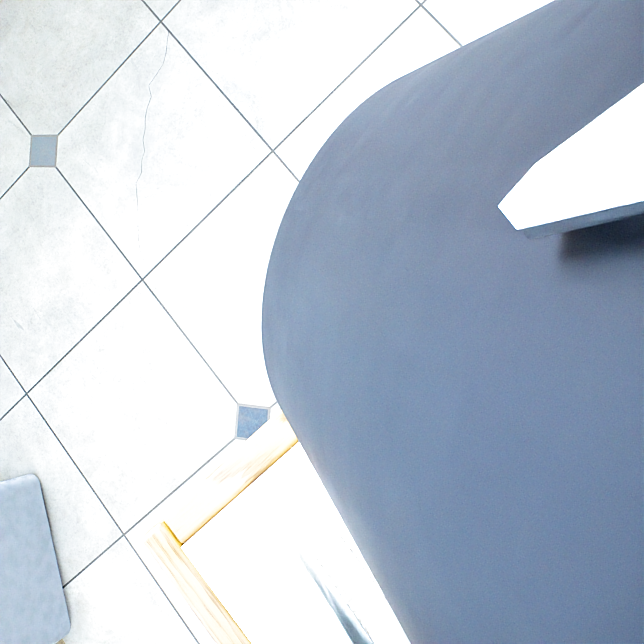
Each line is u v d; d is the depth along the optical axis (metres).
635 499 0.051
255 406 1.264
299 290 0.158
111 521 1.357
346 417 0.118
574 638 0.055
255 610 0.462
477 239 0.084
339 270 0.132
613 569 0.052
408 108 0.140
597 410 0.056
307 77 1.238
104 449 1.363
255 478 0.464
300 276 0.160
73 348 1.387
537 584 0.061
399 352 0.097
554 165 0.057
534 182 0.059
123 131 1.354
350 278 0.125
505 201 0.064
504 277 0.075
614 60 0.076
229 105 1.285
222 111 1.289
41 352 1.410
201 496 0.475
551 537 0.059
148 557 1.331
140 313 1.340
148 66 1.338
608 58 0.077
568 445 0.059
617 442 0.053
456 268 0.087
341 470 0.124
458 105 0.113
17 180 1.432
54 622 1.324
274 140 1.257
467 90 0.114
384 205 0.120
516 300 0.072
